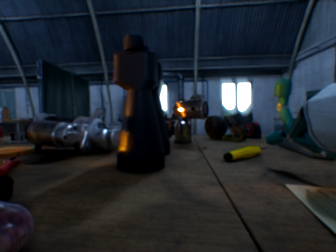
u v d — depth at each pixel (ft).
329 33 13.073
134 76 1.241
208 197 0.820
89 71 18.386
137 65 1.246
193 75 19.111
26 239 0.473
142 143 1.188
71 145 1.703
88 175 1.155
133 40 1.341
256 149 1.593
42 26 16.590
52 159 1.606
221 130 2.634
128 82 1.242
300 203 0.750
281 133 1.186
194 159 1.522
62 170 1.271
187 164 1.373
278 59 16.637
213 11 15.069
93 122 1.854
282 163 1.350
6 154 1.697
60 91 11.895
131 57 1.256
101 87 19.904
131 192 0.889
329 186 0.918
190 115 2.256
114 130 1.855
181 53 17.057
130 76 1.244
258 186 0.932
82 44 17.264
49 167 1.352
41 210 0.731
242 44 16.338
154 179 1.065
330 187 0.906
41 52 17.921
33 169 1.308
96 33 16.129
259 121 18.786
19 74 19.039
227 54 16.865
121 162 1.221
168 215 0.679
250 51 16.565
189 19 15.554
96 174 1.173
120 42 16.964
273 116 18.641
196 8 14.582
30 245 0.533
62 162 1.495
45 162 1.504
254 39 16.107
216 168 1.257
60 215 0.691
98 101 20.132
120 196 0.847
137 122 1.204
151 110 1.250
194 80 17.560
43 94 10.573
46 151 1.985
